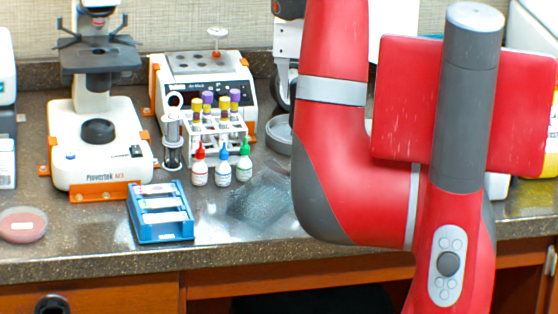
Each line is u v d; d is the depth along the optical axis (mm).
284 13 2217
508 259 2316
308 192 1780
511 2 2649
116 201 2153
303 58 1797
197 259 2059
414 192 1755
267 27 2616
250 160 2321
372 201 1760
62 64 2116
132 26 2529
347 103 1777
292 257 2110
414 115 1700
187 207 2084
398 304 2902
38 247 2004
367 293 2509
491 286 1786
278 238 2094
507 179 2248
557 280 2345
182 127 2302
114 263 2017
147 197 2158
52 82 2505
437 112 1667
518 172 1719
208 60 2452
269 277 2179
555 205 2268
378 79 1690
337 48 1769
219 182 2224
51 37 2487
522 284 2441
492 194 2252
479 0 2734
